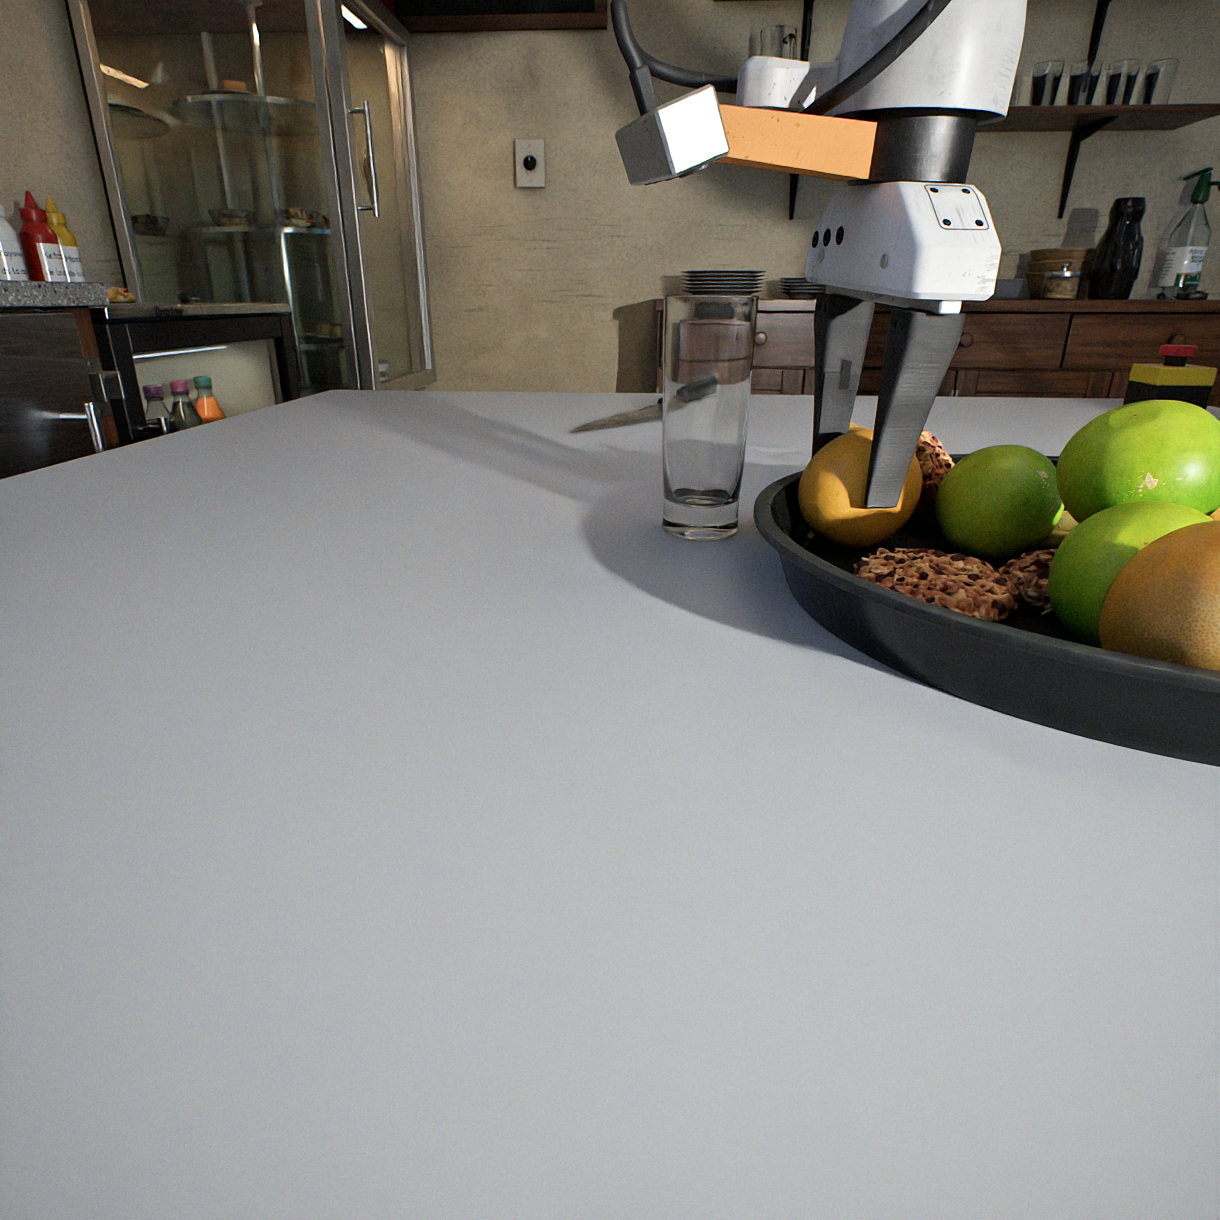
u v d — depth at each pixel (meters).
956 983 0.165
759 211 2.337
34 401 0.946
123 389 1.094
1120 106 1.979
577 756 0.246
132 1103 0.140
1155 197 2.252
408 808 0.221
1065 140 2.216
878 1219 0.123
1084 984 0.165
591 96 2.258
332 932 0.178
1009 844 0.207
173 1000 0.161
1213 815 0.219
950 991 0.163
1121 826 0.214
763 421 0.914
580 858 0.201
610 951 0.173
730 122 0.331
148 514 0.519
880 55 0.315
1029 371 2.007
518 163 2.301
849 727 0.263
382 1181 0.128
